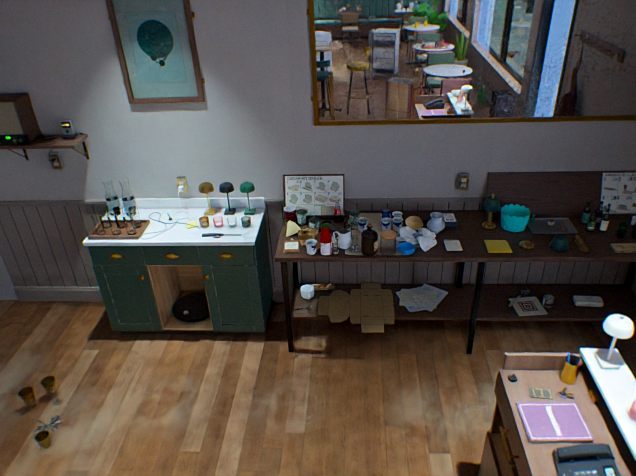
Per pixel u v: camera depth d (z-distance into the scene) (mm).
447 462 3105
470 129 3612
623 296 4045
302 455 3182
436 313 3953
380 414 3421
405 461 3121
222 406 3524
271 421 3404
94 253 3705
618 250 3365
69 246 4295
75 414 3510
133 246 3656
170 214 3951
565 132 3588
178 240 3622
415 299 4102
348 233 3477
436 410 3432
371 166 3792
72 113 3700
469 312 3949
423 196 3895
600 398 2279
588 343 3909
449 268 4215
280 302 4459
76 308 4489
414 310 3989
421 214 3896
